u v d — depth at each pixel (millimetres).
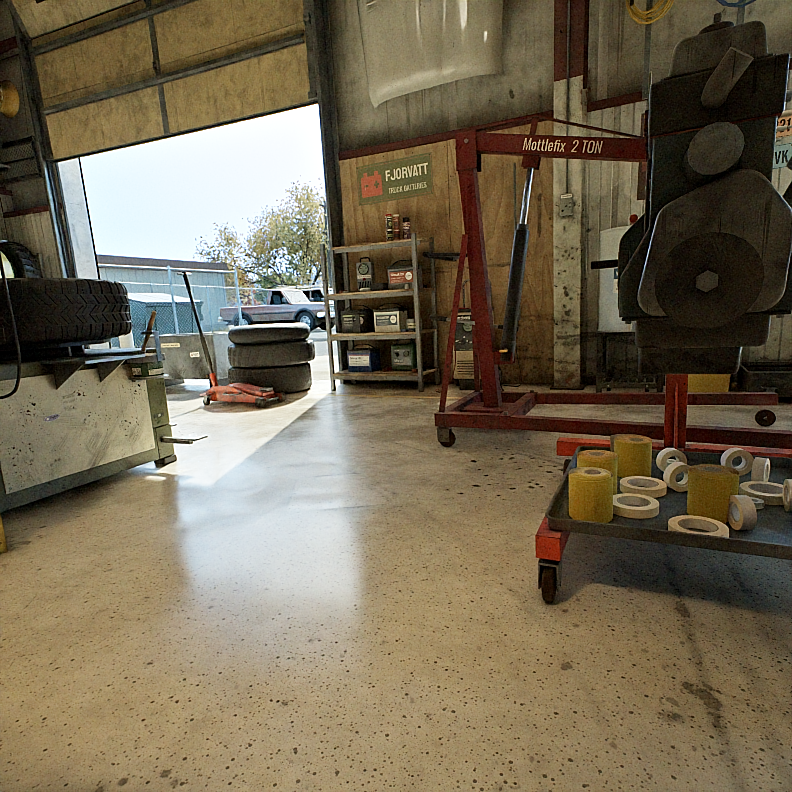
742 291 949
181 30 5498
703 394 2982
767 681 1069
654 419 3234
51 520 2137
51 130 6486
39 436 2269
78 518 2140
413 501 2106
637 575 1474
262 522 1983
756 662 1122
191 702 1090
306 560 1663
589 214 4346
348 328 5011
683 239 1018
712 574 1464
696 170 941
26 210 7049
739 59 907
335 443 3079
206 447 3157
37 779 940
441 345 5065
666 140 1031
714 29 1024
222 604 1443
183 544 1835
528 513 1929
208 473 2636
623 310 1113
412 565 1593
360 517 1976
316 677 1138
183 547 1811
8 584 1636
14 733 1047
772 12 3818
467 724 992
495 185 4602
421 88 4592
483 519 1897
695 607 1318
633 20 4141
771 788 849
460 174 2872
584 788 858
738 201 974
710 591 1383
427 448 2863
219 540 1849
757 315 1028
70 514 2190
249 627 1331
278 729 1006
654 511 1408
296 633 1294
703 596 1362
